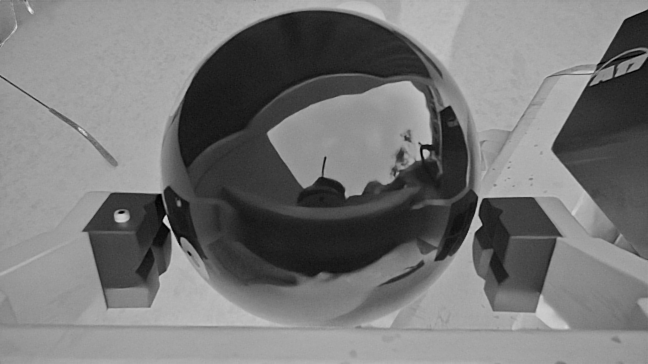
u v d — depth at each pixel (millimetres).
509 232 89
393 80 73
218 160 72
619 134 85
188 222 81
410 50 81
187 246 86
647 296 75
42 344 53
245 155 70
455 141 78
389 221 72
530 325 161
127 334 55
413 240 75
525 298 95
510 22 335
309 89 70
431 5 346
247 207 71
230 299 91
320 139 68
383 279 78
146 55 336
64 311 87
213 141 73
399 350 53
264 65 73
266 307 84
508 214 94
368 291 79
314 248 71
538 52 322
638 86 89
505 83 311
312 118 68
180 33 344
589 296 84
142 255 91
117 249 89
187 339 54
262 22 85
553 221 92
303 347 53
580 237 88
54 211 283
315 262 73
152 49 338
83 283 89
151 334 55
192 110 79
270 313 87
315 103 69
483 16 339
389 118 70
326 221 69
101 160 298
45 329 55
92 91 323
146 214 93
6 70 335
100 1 362
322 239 71
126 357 51
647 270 78
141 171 293
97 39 345
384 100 71
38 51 342
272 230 71
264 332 56
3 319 70
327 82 70
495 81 312
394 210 71
